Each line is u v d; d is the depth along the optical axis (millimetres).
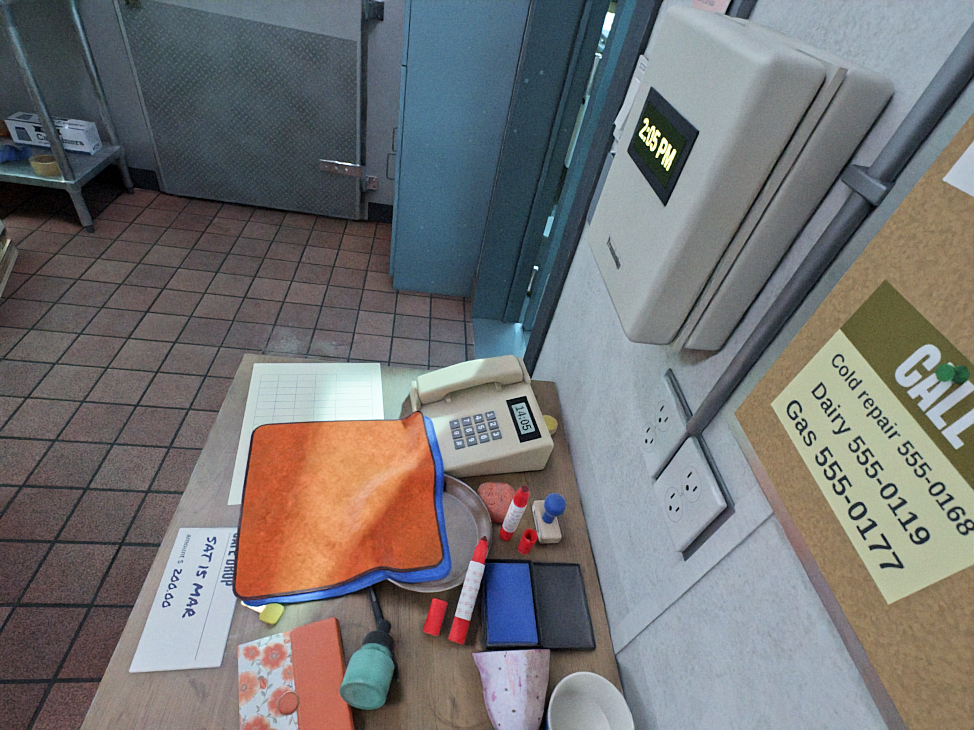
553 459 836
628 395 668
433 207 2075
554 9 1492
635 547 611
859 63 356
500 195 1889
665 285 417
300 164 2488
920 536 270
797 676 360
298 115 2331
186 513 656
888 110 330
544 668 541
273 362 877
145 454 1506
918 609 268
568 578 686
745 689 409
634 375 656
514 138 1746
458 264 2273
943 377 257
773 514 397
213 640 555
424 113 1820
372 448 778
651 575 569
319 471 732
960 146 268
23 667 1090
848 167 335
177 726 500
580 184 911
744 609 419
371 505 678
